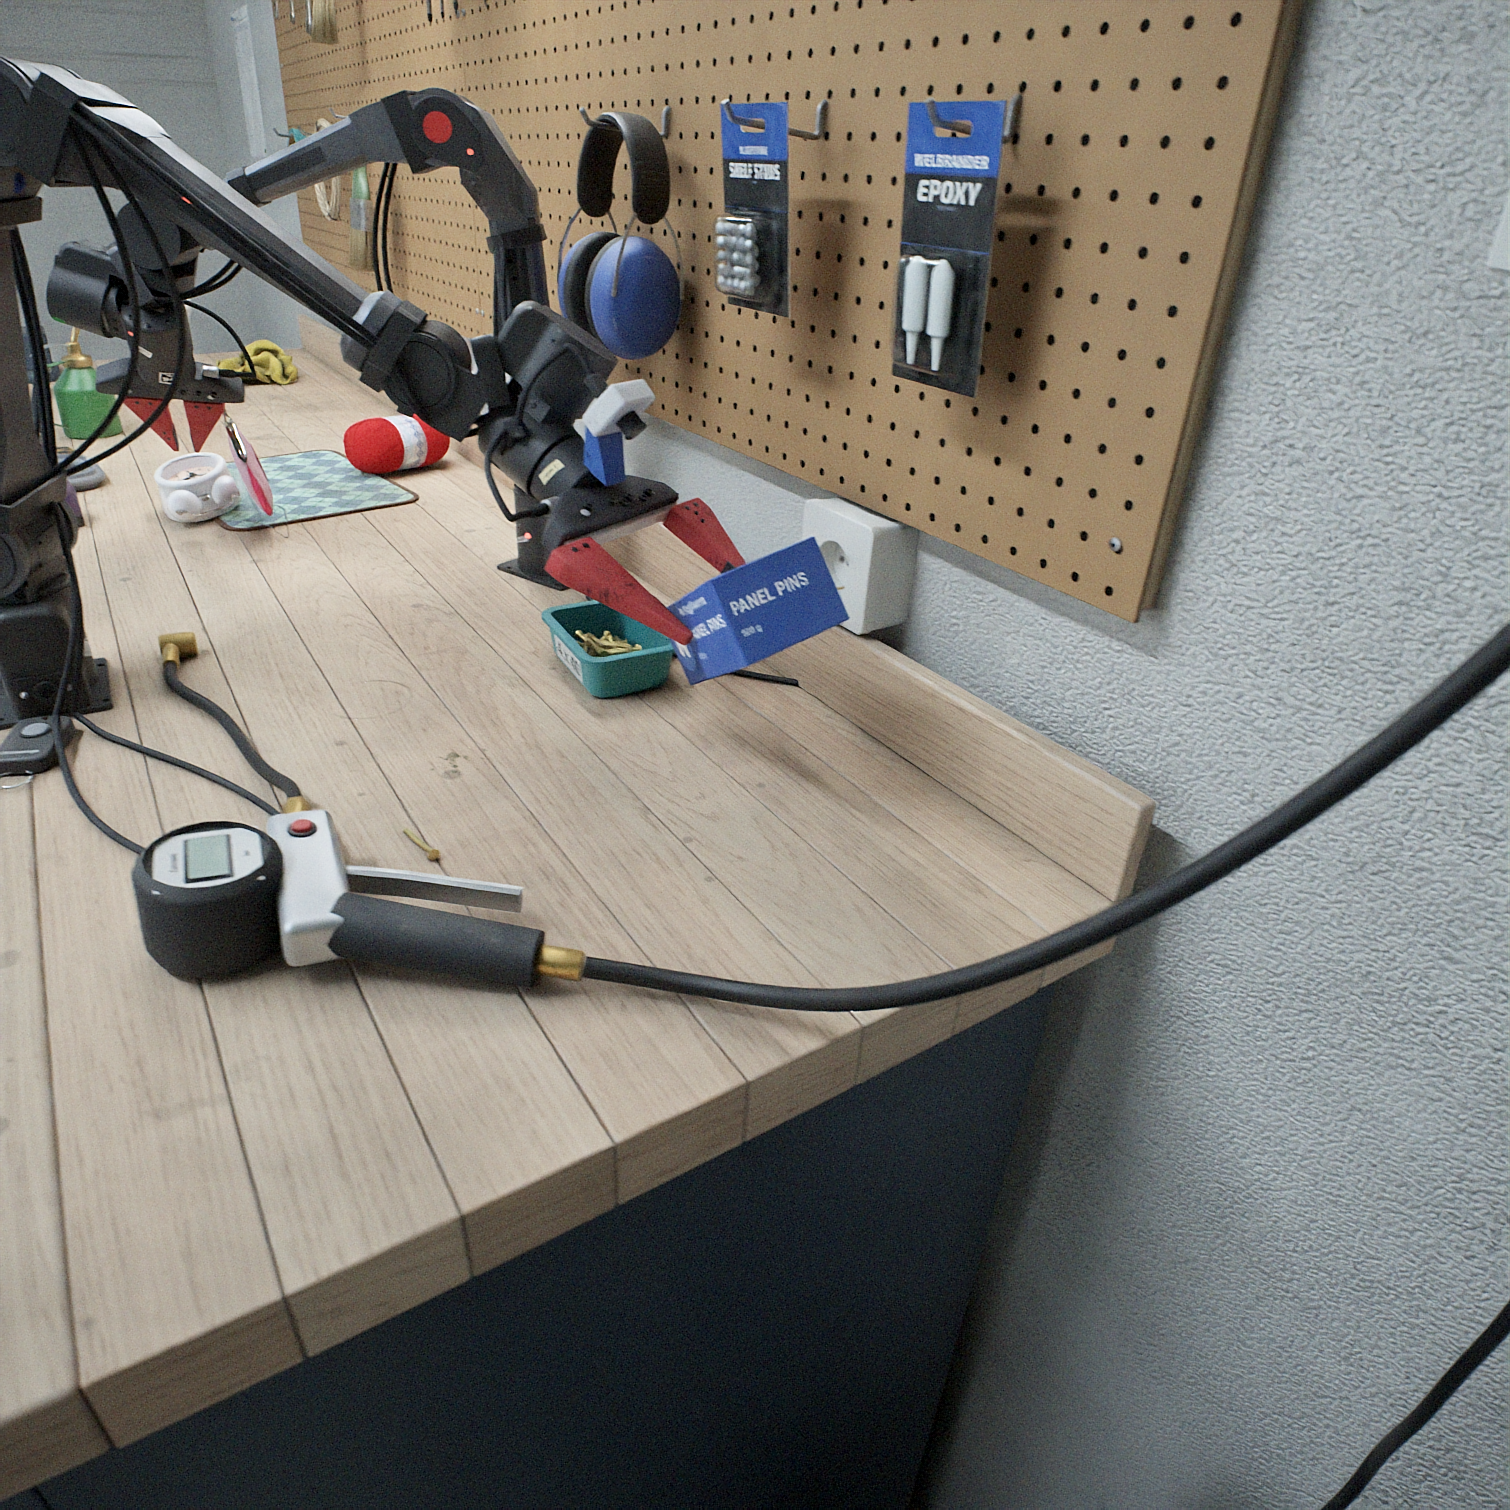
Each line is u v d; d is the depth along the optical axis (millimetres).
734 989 504
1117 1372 774
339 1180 418
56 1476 376
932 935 575
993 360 614
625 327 844
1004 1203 847
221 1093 453
